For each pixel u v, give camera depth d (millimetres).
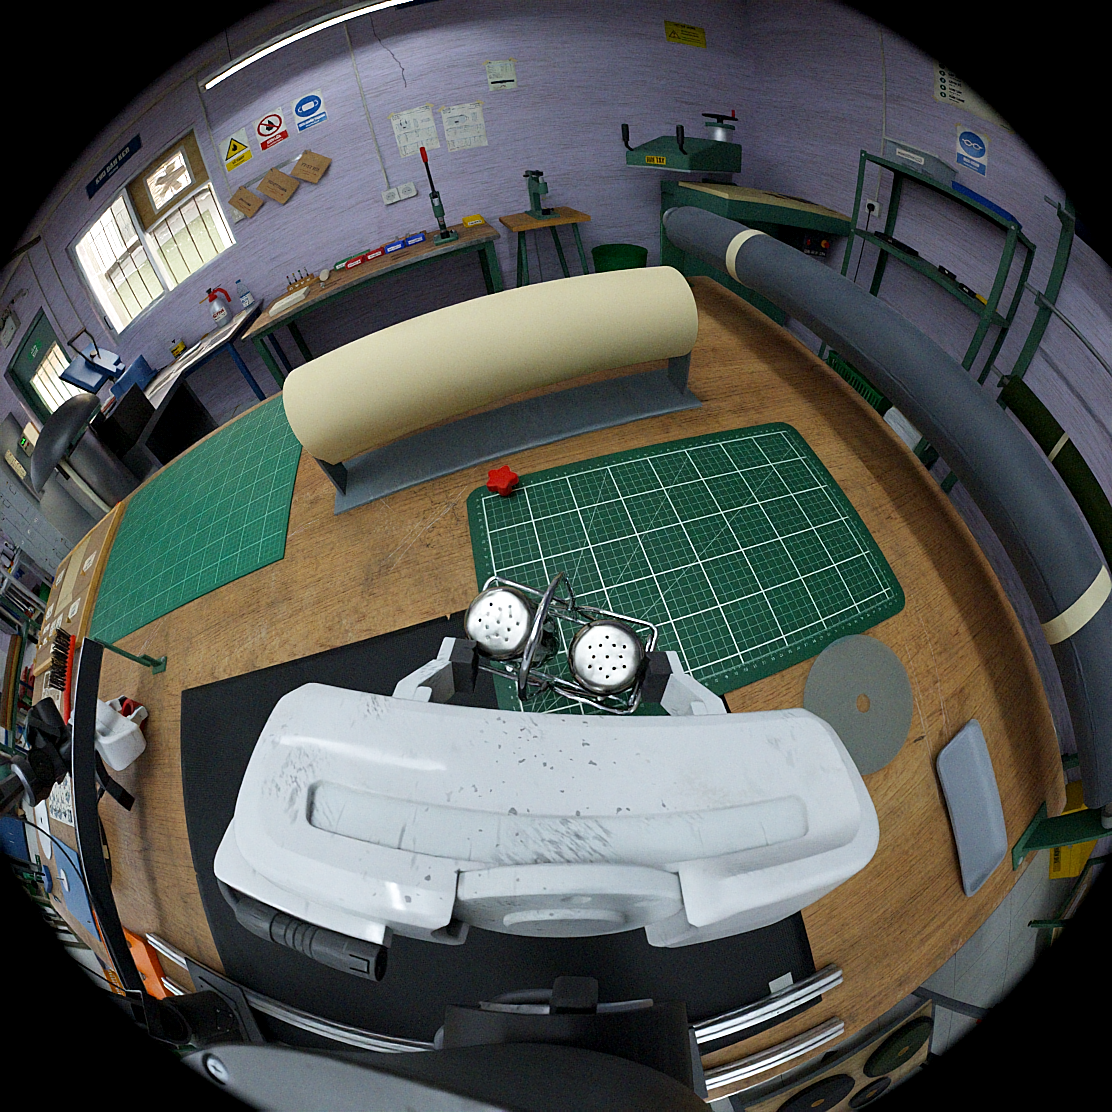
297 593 426
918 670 292
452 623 385
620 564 396
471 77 871
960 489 1267
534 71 899
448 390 382
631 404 517
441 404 397
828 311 347
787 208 1115
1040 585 164
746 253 431
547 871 66
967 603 312
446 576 414
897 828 218
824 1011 123
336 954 51
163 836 252
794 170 1254
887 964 131
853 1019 100
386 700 120
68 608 486
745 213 1149
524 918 68
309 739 98
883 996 104
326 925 58
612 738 115
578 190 1626
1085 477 389
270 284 1507
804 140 1013
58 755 149
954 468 262
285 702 109
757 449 458
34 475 420
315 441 372
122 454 873
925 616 318
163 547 520
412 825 84
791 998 139
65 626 454
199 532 517
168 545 519
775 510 408
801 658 323
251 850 61
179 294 1208
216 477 591
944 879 163
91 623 457
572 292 357
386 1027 159
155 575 486
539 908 68
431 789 93
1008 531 200
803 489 419
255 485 548
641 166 1223
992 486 210
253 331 1285
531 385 422
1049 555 151
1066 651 127
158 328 1276
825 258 1511
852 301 314
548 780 100
